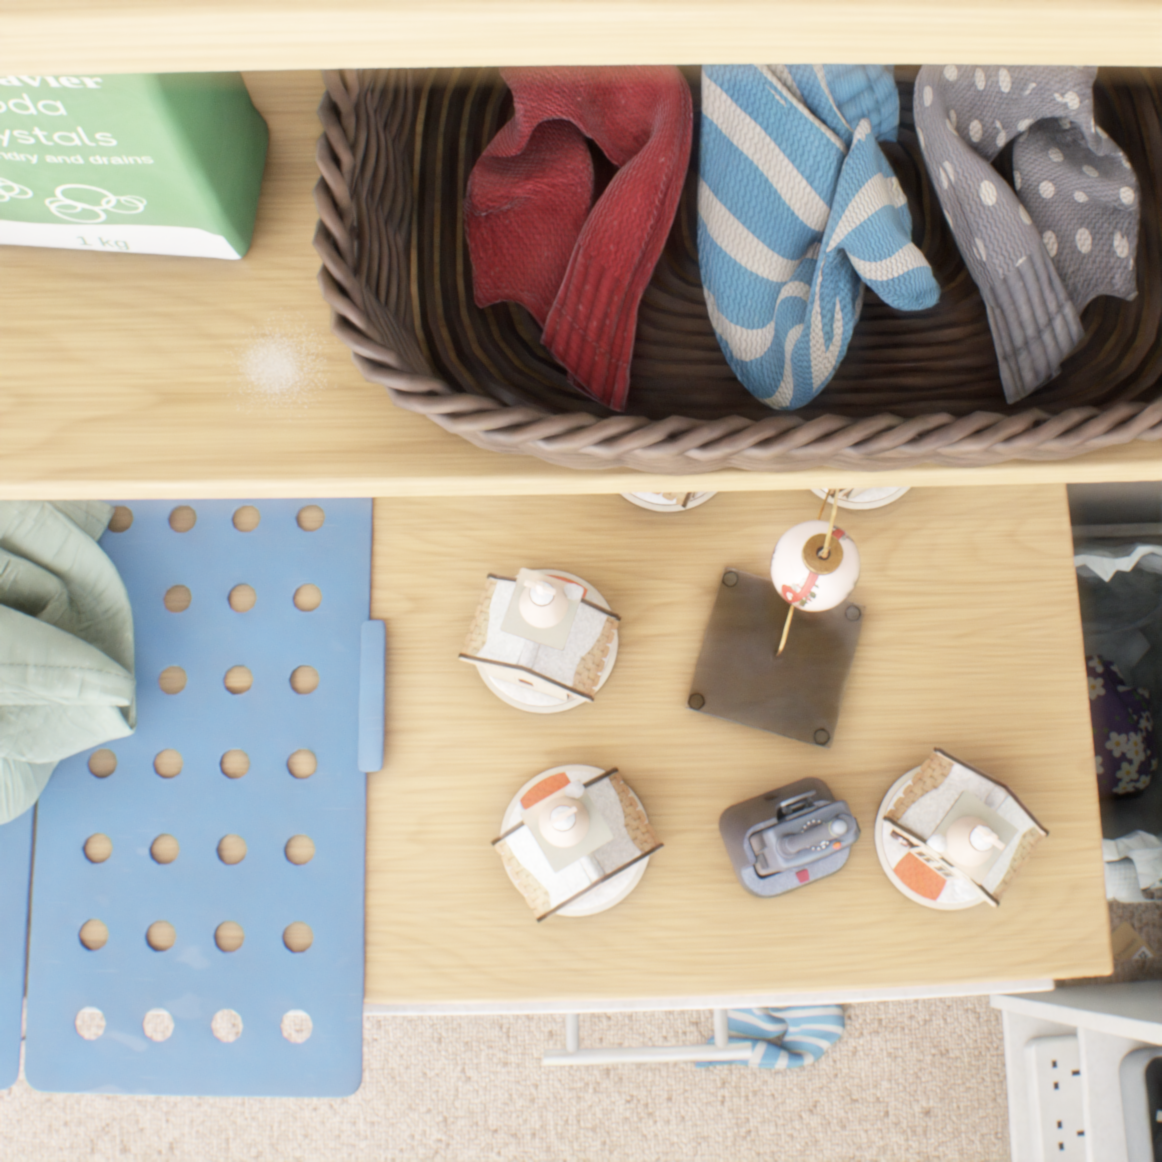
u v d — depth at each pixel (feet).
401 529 3.180
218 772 2.979
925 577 3.187
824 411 1.864
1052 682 3.119
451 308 1.889
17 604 2.960
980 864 2.739
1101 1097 4.359
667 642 3.120
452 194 1.951
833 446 1.592
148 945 2.866
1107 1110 4.346
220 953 2.859
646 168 1.889
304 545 3.146
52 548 2.949
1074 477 1.906
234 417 1.856
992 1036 5.453
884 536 3.214
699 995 2.886
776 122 1.942
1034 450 1.717
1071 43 0.942
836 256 1.851
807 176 1.913
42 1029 2.790
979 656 3.133
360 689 3.043
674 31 0.919
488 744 3.035
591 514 3.207
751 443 1.592
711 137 1.949
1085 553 4.673
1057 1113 5.066
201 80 1.652
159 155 1.663
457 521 3.190
